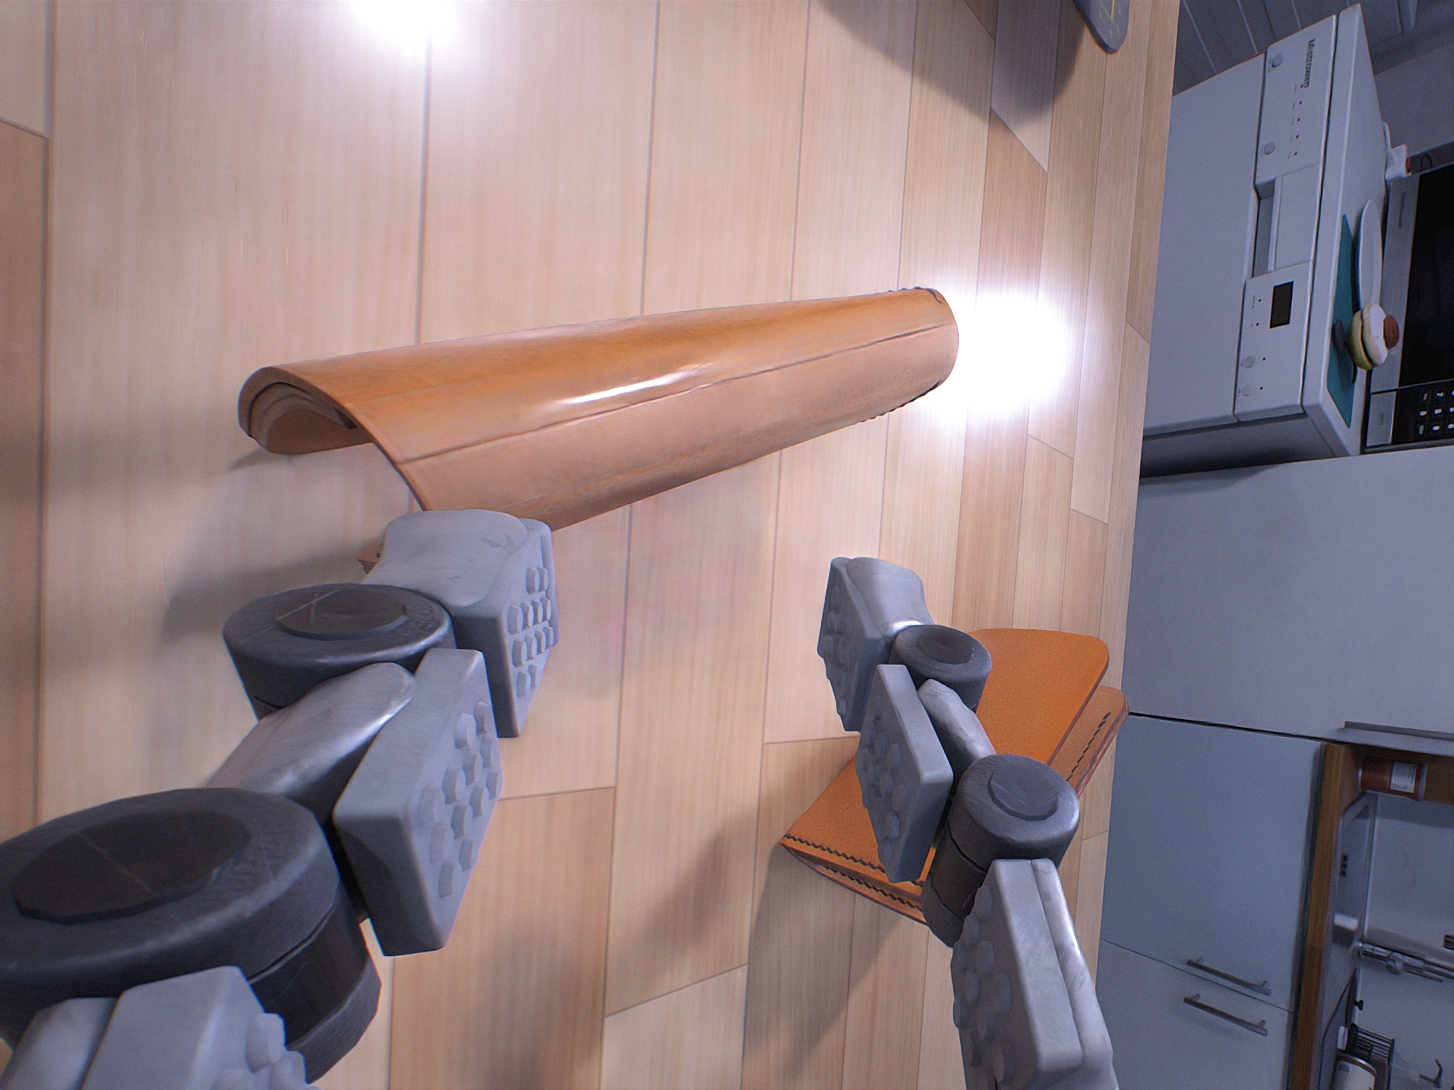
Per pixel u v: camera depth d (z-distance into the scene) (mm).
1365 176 1061
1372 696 1068
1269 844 1163
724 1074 196
